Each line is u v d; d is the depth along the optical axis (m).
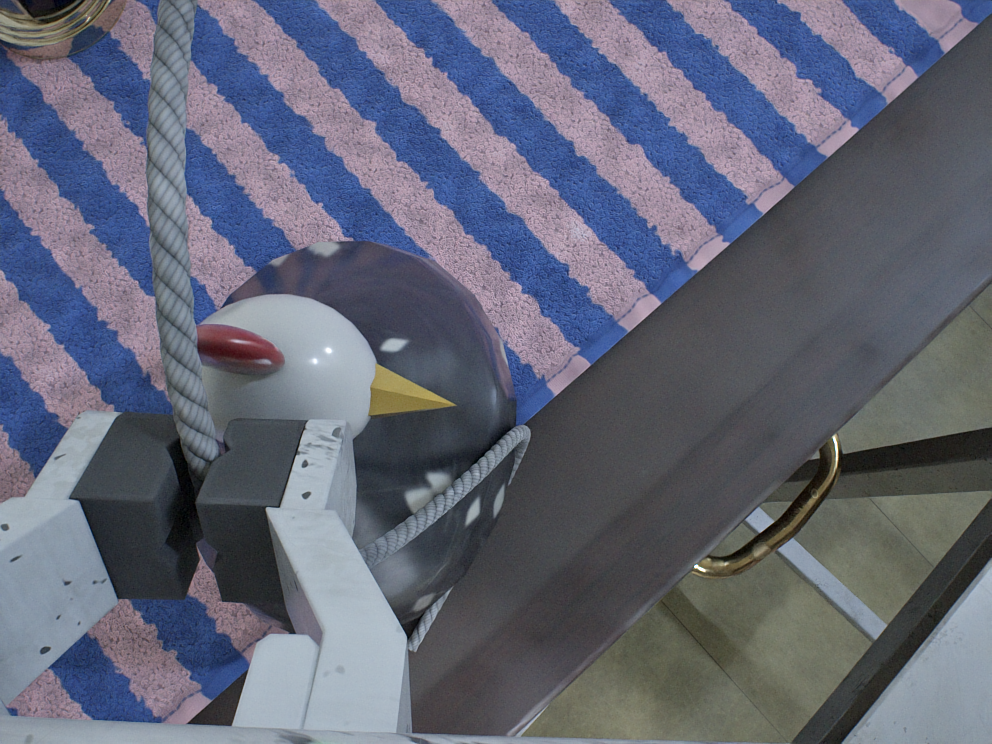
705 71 0.310
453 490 0.183
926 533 1.077
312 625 0.081
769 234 0.304
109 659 0.271
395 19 0.312
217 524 0.092
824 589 0.867
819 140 0.306
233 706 0.273
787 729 1.032
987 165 0.310
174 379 0.091
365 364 0.124
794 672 1.044
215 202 0.299
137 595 0.100
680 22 0.314
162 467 0.094
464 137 0.304
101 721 0.062
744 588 1.062
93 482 0.091
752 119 0.307
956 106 0.314
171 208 0.088
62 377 0.287
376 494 0.180
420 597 0.213
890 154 0.311
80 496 0.089
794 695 1.040
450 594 0.281
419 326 0.194
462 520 0.201
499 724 0.273
